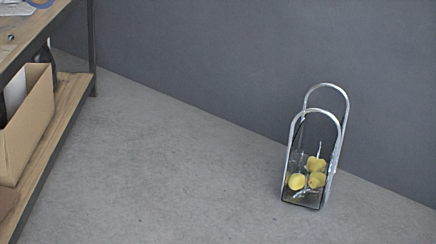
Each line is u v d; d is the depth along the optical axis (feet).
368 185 7.436
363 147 7.387
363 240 6.306
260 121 8.512
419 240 6.320
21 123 6.246
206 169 7.594
